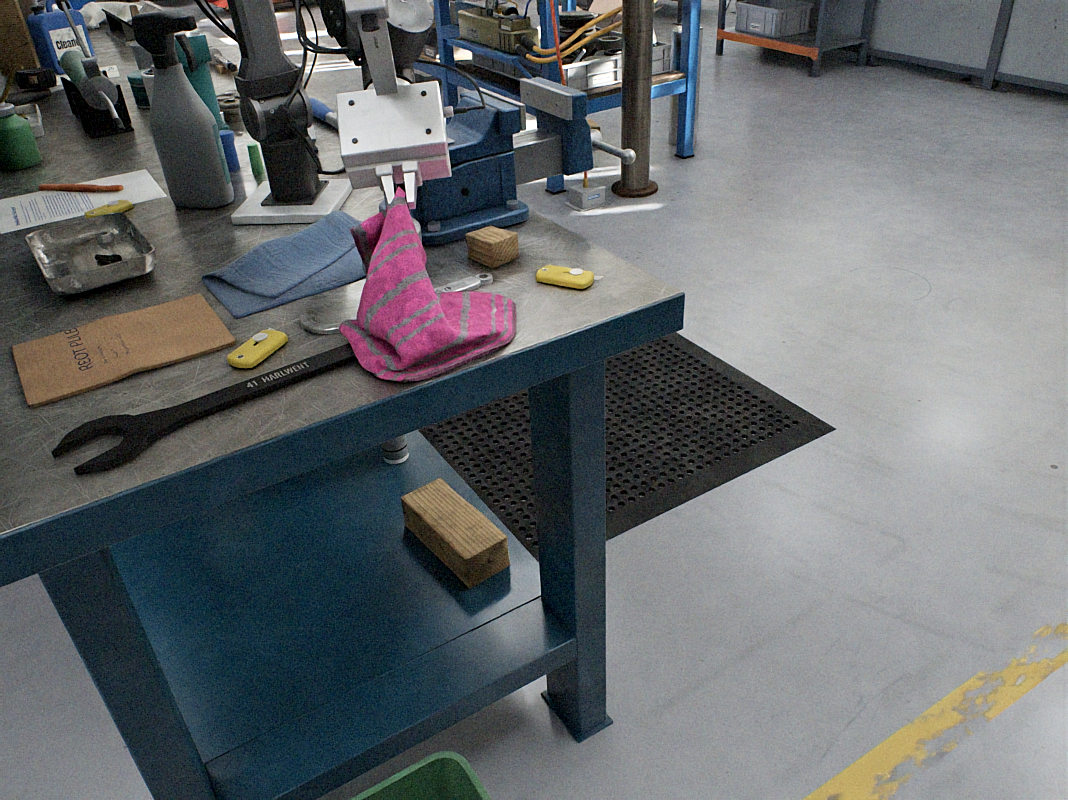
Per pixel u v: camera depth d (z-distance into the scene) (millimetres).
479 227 1147
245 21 1125
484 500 2076
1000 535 1896
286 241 1114
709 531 1956
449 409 879
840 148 4108
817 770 1455
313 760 1224
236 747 1249
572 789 1450
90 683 1691
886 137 4207
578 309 962
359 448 841
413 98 884
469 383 877
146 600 1503
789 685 1600
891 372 2463
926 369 2467
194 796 1097
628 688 1613
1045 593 1751
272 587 1513
